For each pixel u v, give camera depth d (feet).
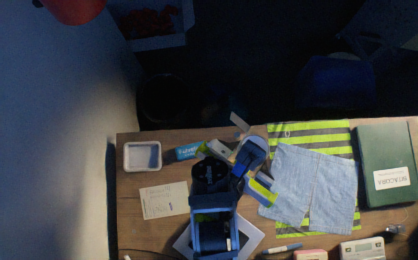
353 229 2.936
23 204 1.628
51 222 1.922
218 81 5.874
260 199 1.794
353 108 4.230
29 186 1.709
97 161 2.889
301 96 5.058
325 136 3.145
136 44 5.385
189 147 3.028
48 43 2.018
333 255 2.884
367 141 3.064
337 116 5.732
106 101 3.255
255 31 6.113
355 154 3.107
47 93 1.998
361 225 2.947
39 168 1.841
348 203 2.985
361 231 2.933
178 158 3.009
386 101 5.805
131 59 4.415
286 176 3.045
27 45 1.752
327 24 6.168
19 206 1.587
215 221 1.448
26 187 1.676
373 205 2.920
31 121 1.783
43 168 1.891
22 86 1.695
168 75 4.655
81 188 2.468
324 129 3.158
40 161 1.860
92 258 2.527
